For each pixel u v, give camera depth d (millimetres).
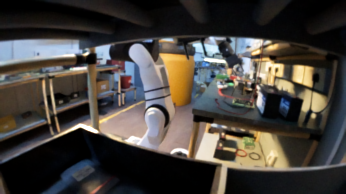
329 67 330
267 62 1372
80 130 382
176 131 1845
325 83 299
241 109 531
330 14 65
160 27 243
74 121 1825
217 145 1050
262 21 152
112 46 773
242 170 214
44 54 1587
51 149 285
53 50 1711
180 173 268
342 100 237
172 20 231
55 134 1419
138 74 4231
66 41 1927
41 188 226
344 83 228
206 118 522
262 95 500
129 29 269
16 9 90
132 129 1816
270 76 1169
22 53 1264
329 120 309
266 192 198
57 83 1927
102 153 363
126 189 293
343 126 207
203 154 1082
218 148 1007
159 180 297
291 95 421
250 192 213
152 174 301
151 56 710
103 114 2167
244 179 215
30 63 220
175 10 225
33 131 1346
